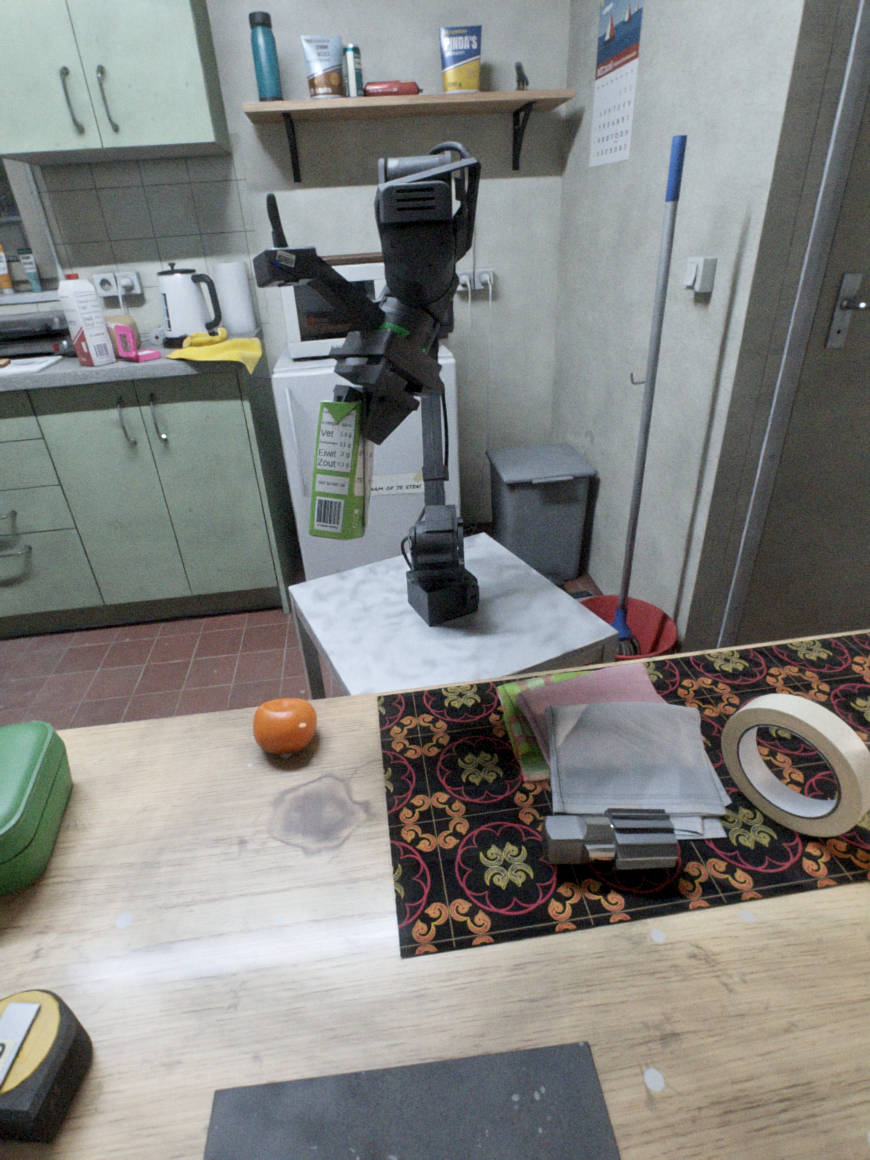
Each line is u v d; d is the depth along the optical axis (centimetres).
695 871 46.4
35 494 187.0
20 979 42.4
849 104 106.5
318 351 187.8
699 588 156.3
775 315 124.2
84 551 198.3
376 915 45.1
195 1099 35.9
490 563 121.1
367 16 185.3
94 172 195.3
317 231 212.2
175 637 210.8
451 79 184.4
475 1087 35.4
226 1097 35.7
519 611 106.0
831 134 109.1
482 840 49.9
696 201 135.4
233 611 223.3
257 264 48.4
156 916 45.9
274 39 173.7
